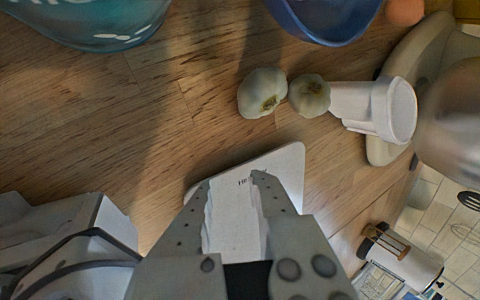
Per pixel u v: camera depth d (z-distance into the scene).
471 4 0.234
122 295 0.076
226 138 0.178
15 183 0.114
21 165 0.112
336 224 0.410
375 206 0.498
